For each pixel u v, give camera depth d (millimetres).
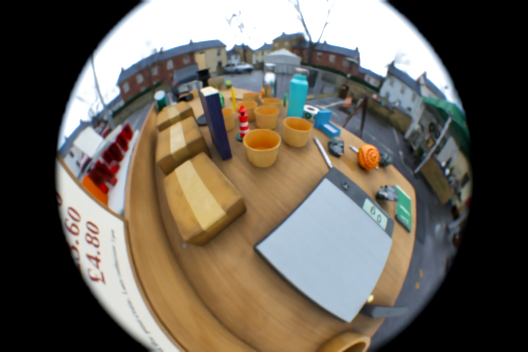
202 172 213
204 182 199
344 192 218
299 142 338
